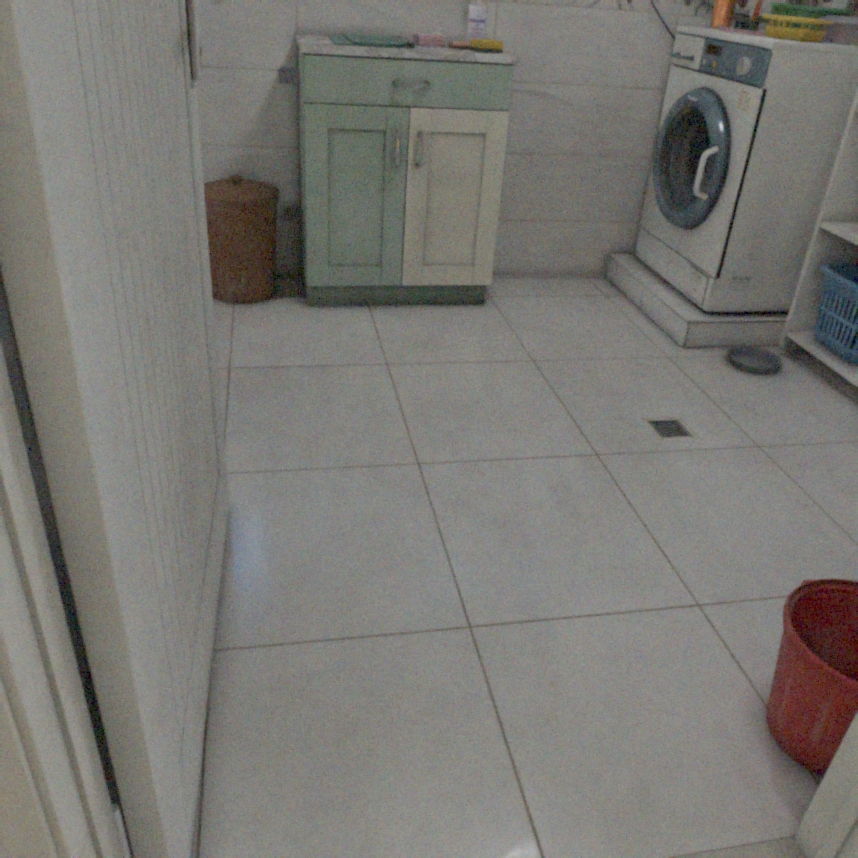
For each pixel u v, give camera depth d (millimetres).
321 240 2591
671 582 1602
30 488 596
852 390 2455
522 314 2818
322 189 2507
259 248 2645
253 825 1092
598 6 2708
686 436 2132
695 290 2689
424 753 1213
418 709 1285
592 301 2981
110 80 703
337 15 2571
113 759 787
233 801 1121
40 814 614
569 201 3052
